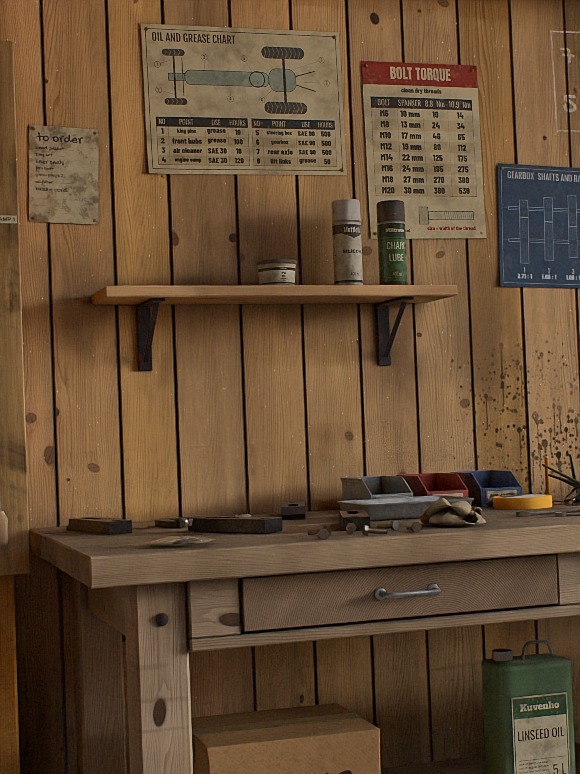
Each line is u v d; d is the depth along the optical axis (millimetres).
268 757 2417
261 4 2996
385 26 3094
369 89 3072
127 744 2835
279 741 2423
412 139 3099
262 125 2982
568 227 3224
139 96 2898
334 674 2991
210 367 2925
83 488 2826
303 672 2967
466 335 3131
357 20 3071
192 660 2887
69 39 2854
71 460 2820
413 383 3081
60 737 2789
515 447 3162
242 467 2940
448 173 3127
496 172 3174
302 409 2990
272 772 2418
